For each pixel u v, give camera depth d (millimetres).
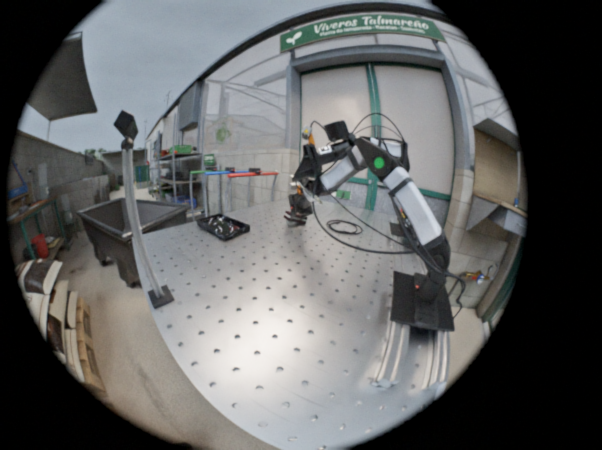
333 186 467
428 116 700
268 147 1748
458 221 543
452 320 88
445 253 155
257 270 439
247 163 1879
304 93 1445
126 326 543
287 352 190
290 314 282
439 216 794
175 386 295
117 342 382
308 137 439
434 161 770
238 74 1841
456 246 549
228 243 591
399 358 96
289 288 365
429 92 602
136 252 436
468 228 450
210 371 139
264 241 622
